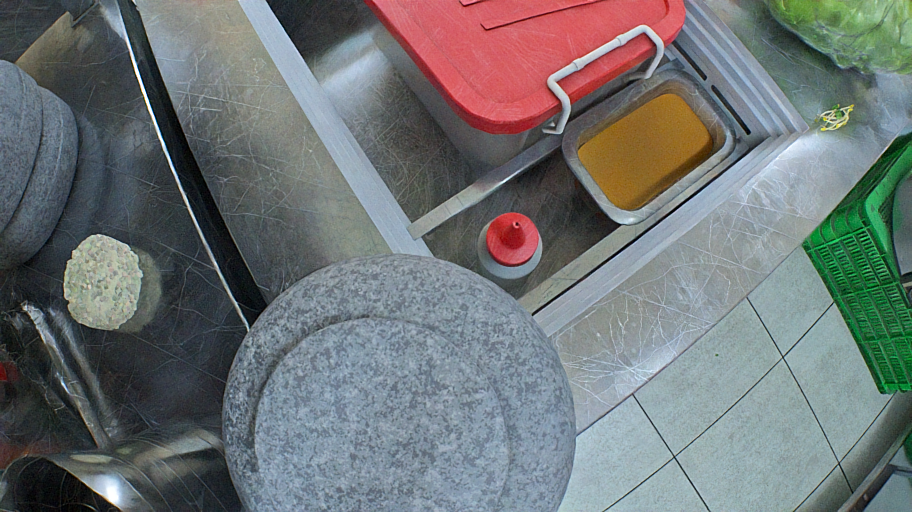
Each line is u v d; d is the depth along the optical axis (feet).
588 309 1.171
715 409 3.781
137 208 1.228
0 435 1.081
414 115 2.067
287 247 1.203
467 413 0.688
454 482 0.668
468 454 0.676
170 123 1.424
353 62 2.123
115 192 1.239
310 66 2.123
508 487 0.707
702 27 1.414
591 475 3.697
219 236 1.338
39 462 0.567
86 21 1.382
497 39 1.294
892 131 1.276
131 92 1.305
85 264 1.067
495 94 1.260
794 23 1.253
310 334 0.751
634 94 1.530
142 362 1.144
